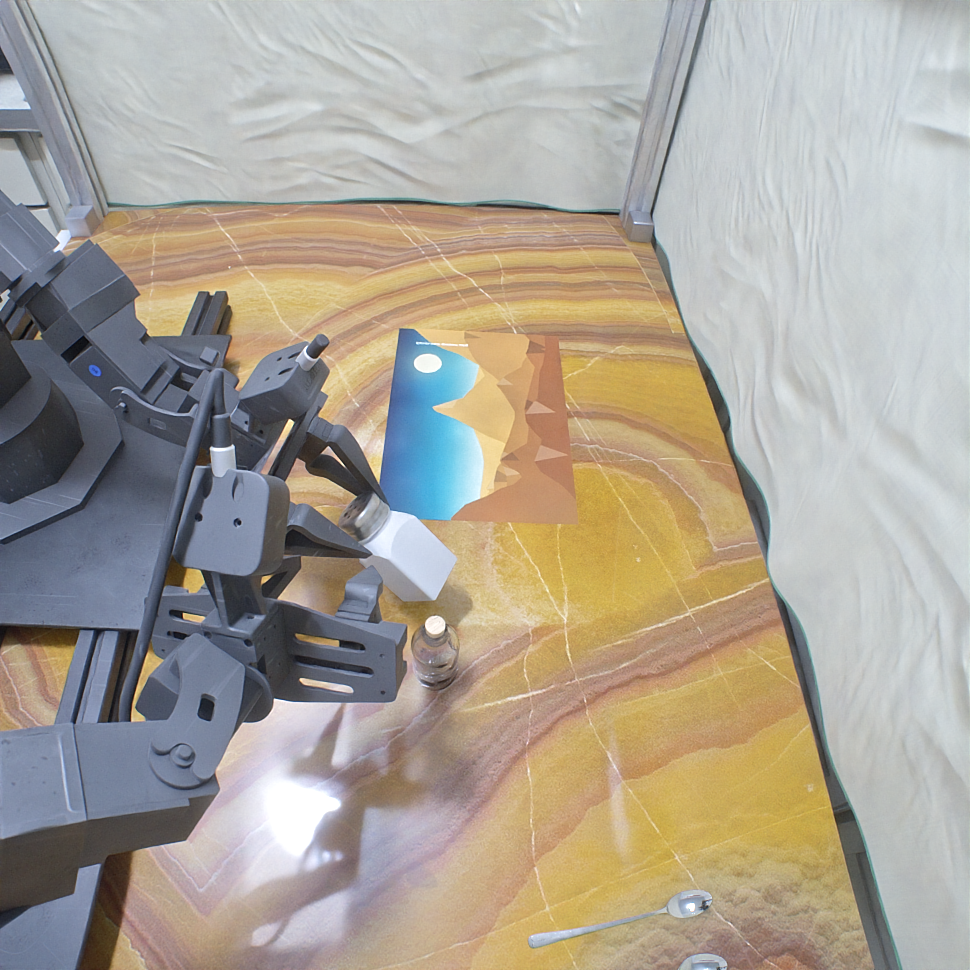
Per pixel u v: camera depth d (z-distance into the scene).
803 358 0.599
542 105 0.915
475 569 0.626
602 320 0.876
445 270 0.915
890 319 0.481
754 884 0.465
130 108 0.847
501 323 0.852
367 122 0.913
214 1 0.743
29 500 0.557
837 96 0.515
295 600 0.587
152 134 0.886
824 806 0.507
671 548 0.660
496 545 0.644
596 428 0.752
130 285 0.415
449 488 0.681
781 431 0.659
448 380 0.777
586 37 0.823
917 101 0.409
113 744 0.219
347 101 0.882
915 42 0.415
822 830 0.494
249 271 0.882
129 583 0.529
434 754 0.515
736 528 0.683
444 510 0.663
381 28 0.801
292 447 0.474
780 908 0.454
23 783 0.189
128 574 0.534
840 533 0.534
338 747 0.510
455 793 0.497
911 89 0.416
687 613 0.616
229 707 0.262
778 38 0.595
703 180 0.822
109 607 0.513
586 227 1.025
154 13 0.754
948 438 0.407
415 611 0.593
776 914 0.451
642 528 0.672
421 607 0.596
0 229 0.340
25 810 0.183
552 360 0.816
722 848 0.483
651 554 0.654
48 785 0.193
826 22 0.511
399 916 0.435
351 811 0.480
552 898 0.452
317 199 1.002
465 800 0.494
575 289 0.914
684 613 0.616
